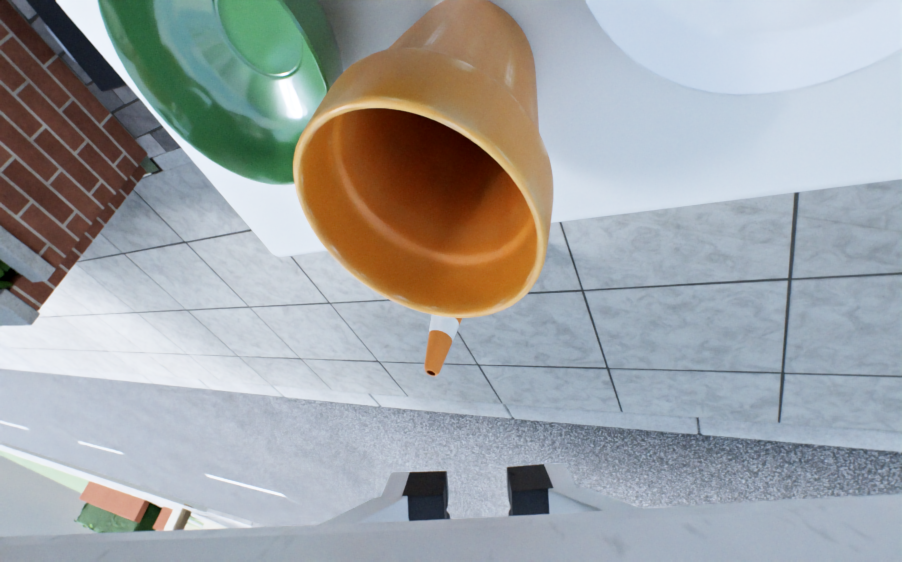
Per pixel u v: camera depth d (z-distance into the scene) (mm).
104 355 4238
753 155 312
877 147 285
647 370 1887
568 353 1969
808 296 1380
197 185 1911
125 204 2196
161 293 2819
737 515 65
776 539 59
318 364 2853
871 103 269
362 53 346
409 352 2383
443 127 353
